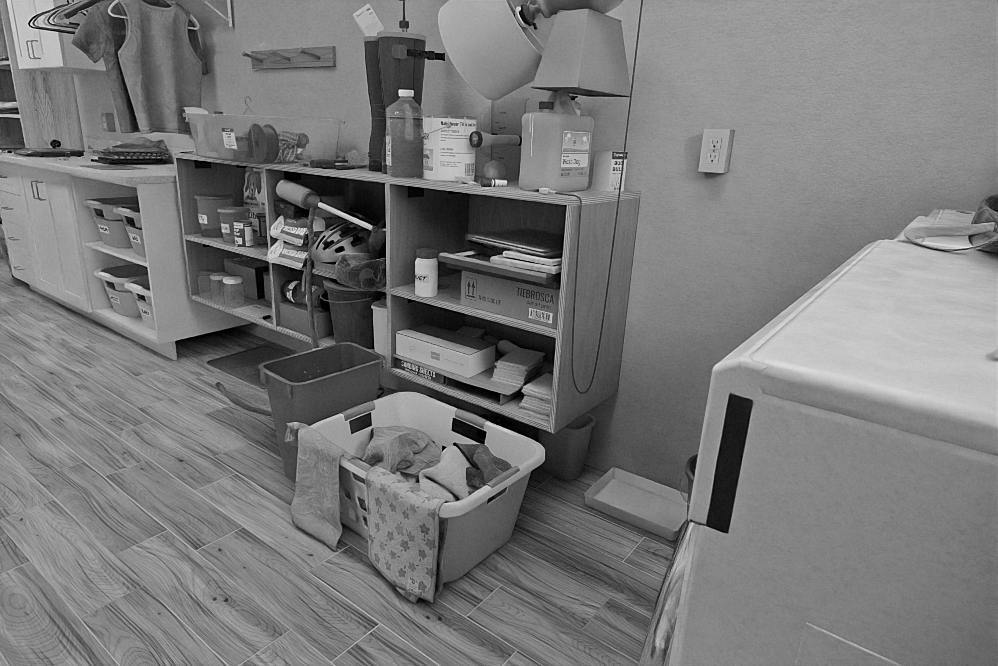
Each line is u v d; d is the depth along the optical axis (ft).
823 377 1.156
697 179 5.997
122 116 9.578
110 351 10.488
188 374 9.697
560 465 7.172
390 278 6.952
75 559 5.576
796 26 5.214
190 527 6.083
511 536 6.169
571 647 4.867
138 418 8.219
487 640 4.897
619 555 5.962
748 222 5.799
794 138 5.410
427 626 5.008
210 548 5.799
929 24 4.686
